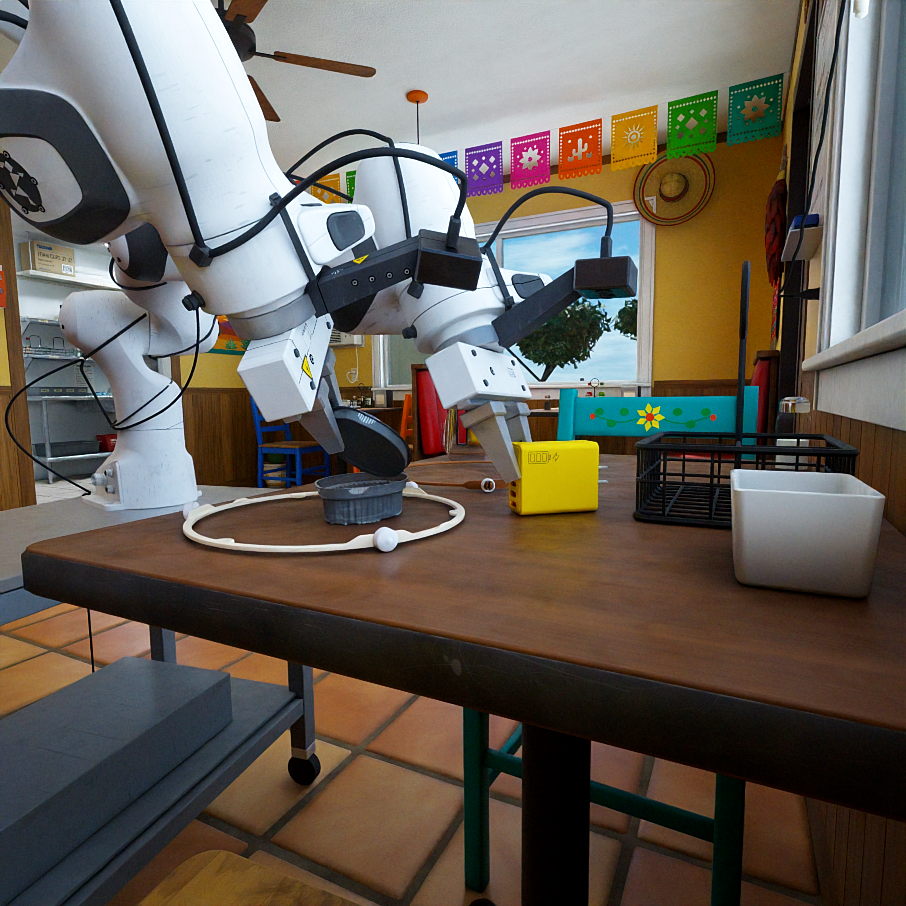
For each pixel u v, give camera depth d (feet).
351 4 7.920
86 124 0.996
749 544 0.958
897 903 1.839
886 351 2.164
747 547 0.960
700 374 12.589
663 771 4.236
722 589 0.965
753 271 11.941
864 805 0.583
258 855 3.500
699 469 2.470
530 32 8.571
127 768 2.903
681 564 1.107
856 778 0.584
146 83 0.883
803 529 0.921
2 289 11.236
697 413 3.824
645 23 8.392
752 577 0.964
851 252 3.698
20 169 1.055
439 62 9.318
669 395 12.910
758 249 11.861
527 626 0.819
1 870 2.330
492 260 1.551
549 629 0.808
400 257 1.220
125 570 1.116
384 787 4.089
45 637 6.730
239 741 3.456
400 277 1.246
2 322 11.547
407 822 3.756
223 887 1.522
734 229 12.021
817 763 0.598
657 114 10.394
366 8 8.004
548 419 14.246
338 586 1.000
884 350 2.109
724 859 2.554
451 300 1.515
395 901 3.186
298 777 4.122
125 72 0.917
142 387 3.325
